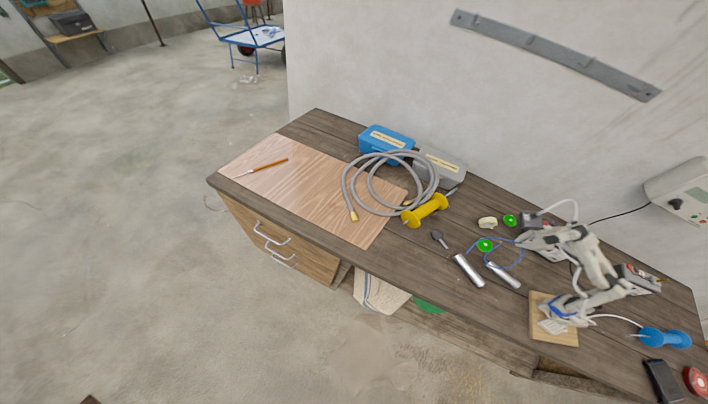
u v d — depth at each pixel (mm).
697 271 639
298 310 1263
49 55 2174
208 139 1918
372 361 1153
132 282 1187
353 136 884
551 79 493
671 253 650
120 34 2648
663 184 486
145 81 2371
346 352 1165
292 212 660
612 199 638
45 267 1128
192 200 1559
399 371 1136
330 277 959
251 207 663
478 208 765
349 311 1298
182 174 1673
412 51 605
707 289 663
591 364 506
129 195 1503
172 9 2953
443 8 480
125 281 1182
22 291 1029
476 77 583
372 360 1156
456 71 596
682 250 620
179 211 1496
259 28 2745
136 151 1742
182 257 1325
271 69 2794
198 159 1776
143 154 1733
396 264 615
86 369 902
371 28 598
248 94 2387
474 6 448
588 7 354
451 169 750
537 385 1144
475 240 691
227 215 1535
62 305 1039
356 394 1047
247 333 1150
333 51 714
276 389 1013
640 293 607
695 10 280
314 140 843
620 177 577
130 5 2510
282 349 1131
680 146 440
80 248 1234
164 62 2685
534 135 629
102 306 1082
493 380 1146
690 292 685
